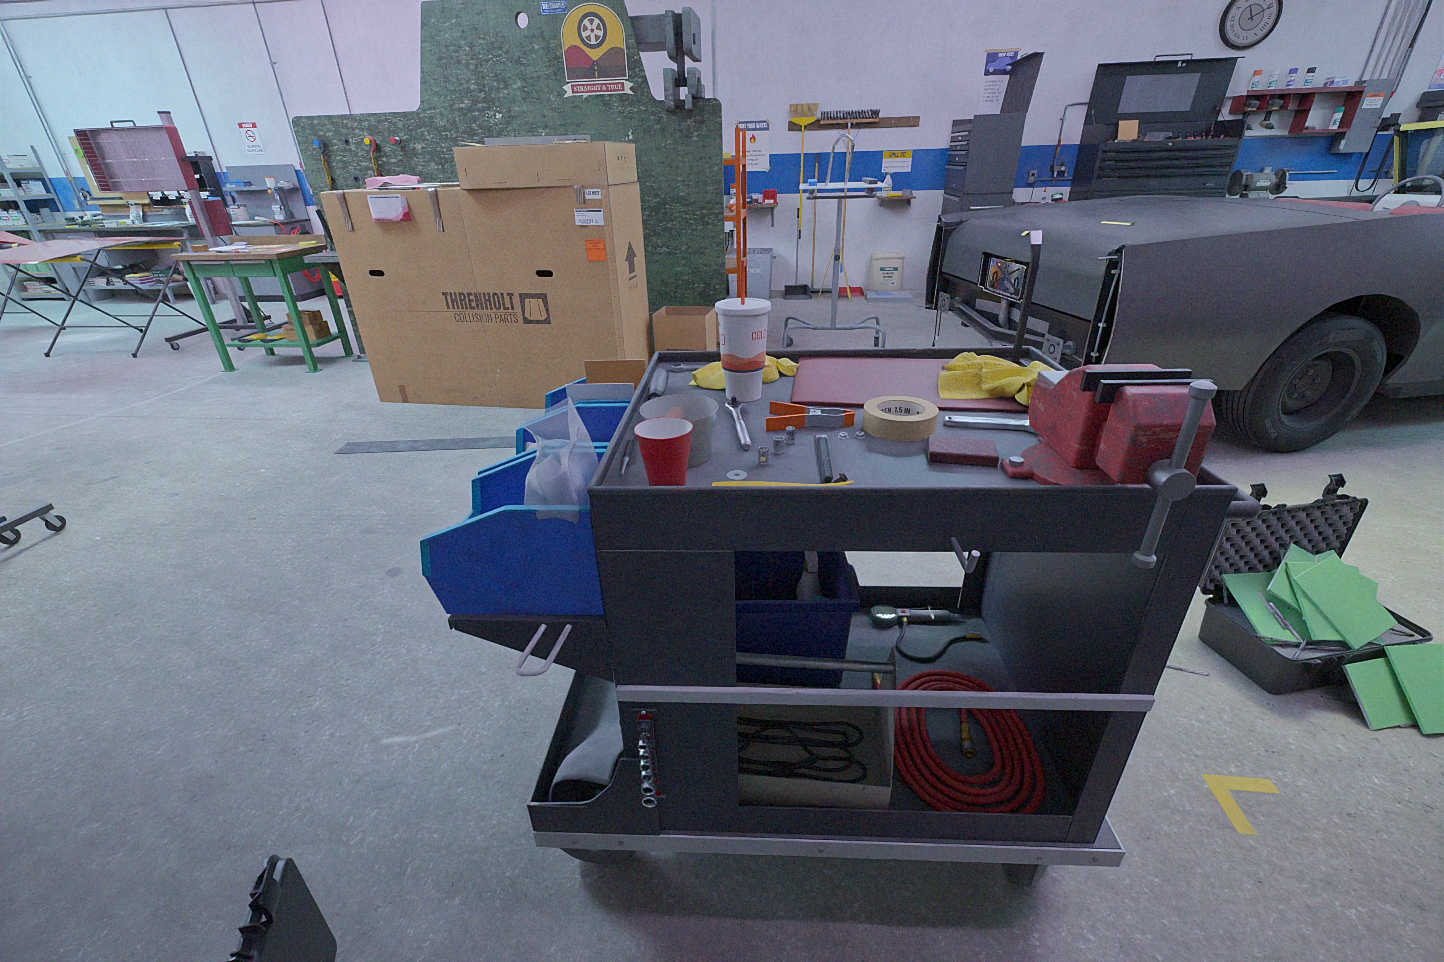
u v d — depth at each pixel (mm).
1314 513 1934
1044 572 1349
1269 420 3080
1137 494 825
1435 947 1247
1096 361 2951
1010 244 3456
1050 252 3154
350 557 2612
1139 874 1388
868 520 866
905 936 1292
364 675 2002
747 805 1246
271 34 6941
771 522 876
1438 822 1473
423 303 3933
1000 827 1150
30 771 1714
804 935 1299
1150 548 761
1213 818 1497
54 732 1832
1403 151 4207
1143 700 975
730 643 977
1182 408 720
